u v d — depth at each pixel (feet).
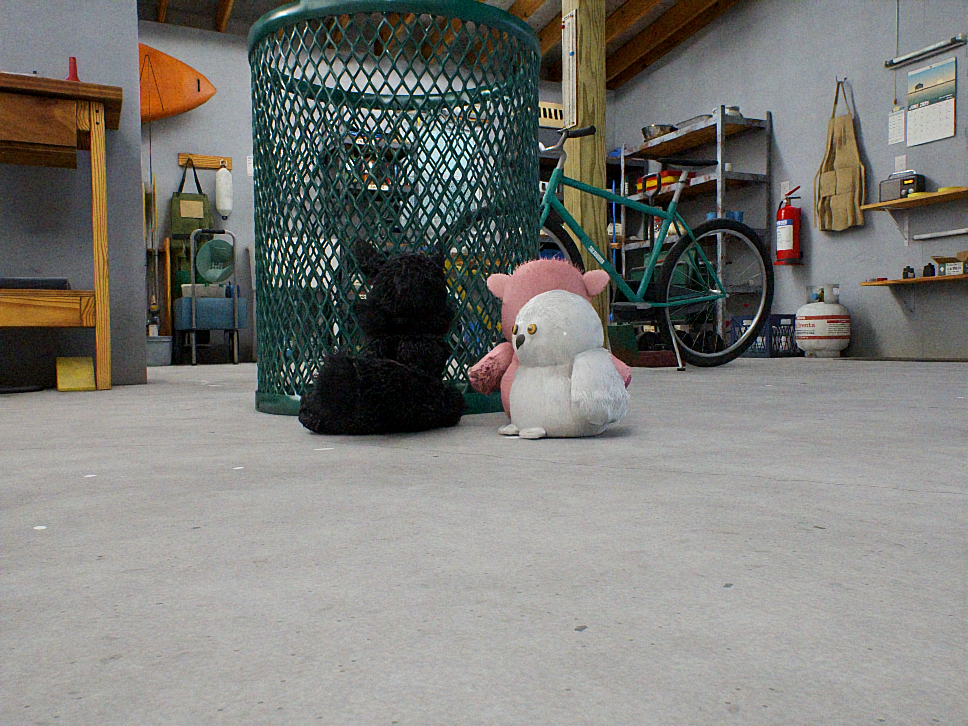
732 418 4.442
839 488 2.368
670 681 1.051
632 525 1.924
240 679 1.076
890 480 2.492
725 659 1.121
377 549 1.732
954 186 14.400
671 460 2.940
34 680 1.089
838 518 1.979
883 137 16.326
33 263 8.795
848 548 1.700
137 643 1.213
